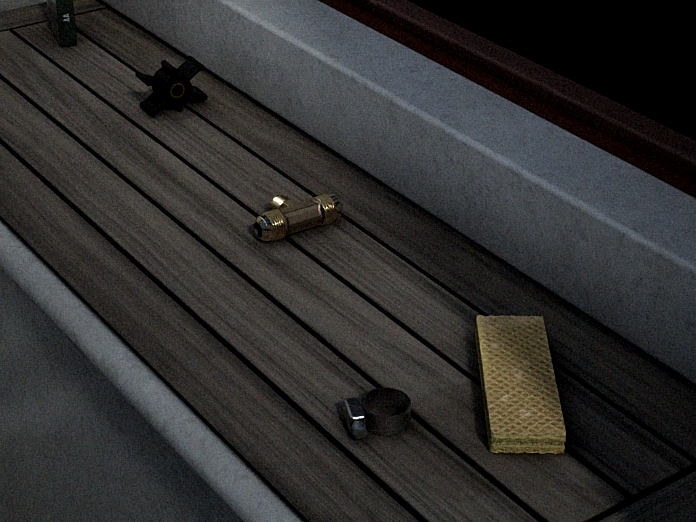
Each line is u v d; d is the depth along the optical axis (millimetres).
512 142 858
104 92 1086
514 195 839
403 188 936
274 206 908
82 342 806
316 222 901
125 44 1169
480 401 749
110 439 880
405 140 917
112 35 1185
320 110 994
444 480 693
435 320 816
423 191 918
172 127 1033
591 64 2985
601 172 825
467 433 725
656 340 773
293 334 802
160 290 842
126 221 913
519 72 933
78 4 1246
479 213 874
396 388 758
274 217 882
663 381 766
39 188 951
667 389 759
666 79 3151
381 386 762
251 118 1048
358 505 677
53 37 1181
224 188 954
